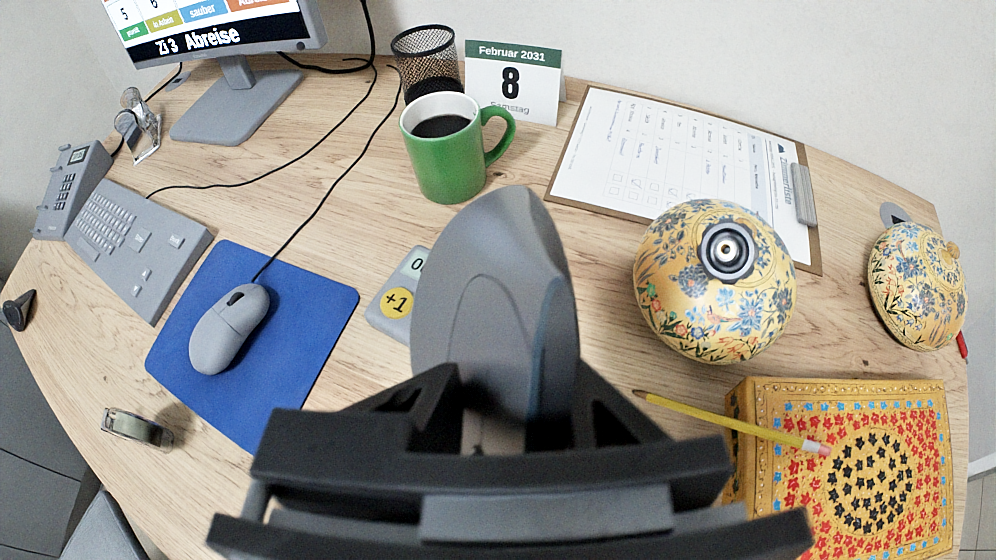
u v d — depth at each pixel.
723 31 0.442
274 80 0.652
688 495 0.068
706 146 0.499
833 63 0.394
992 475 0.704
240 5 0.439
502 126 0.541
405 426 0.078
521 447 0.104
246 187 0.530
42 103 0.797
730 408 0.327
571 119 0.541
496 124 0.544
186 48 0.530
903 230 0.324
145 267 0.448
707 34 0.456
